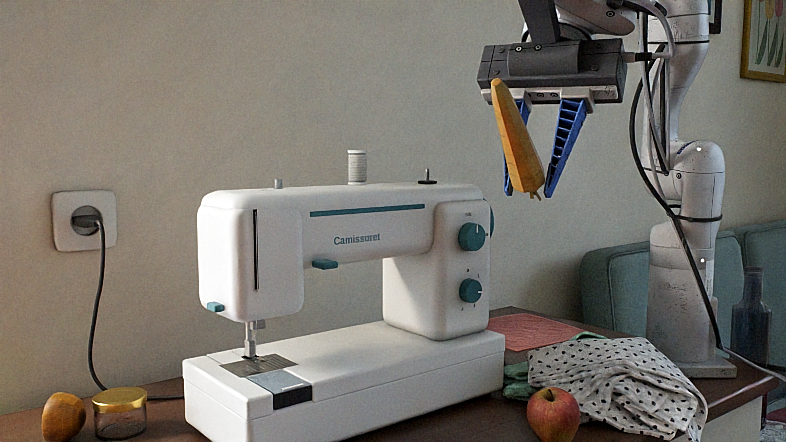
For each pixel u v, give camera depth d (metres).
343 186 0.872
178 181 1.022
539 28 0.664
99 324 0.969
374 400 0.811
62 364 0.943
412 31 1.274
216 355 0.852
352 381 0.788
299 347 0.885
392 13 1.242
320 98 1.163
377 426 0.817
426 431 0.834
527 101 0.701
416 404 0.853
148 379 1.020
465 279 0.918
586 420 0.851
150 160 0.994
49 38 0.898
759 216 2.236
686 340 1.035
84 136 0.935
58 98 0.911
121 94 0.961
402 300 0.952
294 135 1.138
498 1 1.407
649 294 1.075
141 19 0.969
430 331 0.911
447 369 0.882
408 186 0.884
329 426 0.773
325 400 0.767
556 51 0.669
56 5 0.900
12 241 0.892
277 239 0.747
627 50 1.702
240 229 0.721
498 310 1.439
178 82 1.009
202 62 1.029
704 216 1.015
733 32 2.025
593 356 0.911
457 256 0.908
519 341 1.212
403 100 1.275
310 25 1.139
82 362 0.959
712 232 1.028
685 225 1.011
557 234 1.592
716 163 1.012
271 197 0.751
